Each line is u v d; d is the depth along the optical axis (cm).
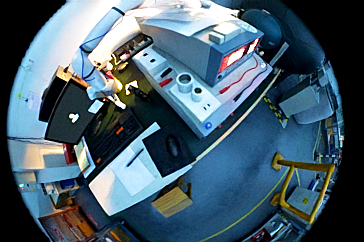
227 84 27.6
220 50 14.4
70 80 27.5
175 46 23.8
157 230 110.7
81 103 41.5
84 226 102.7
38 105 34.5
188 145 50.6
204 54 18.5
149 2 18.7
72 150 98.5
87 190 137.3
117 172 53.4
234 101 26.4
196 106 25.0
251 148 111.6
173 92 26.3
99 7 21.1
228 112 26.4
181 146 50.5
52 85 27.7
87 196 135.8
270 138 108.0
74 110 40.3
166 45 26.6
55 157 76.3
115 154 54.6
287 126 103.5
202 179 115.9
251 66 27.2
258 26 22.6
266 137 109.4
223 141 118.7
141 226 114.7
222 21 15.8
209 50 16.3
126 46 69.8
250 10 18.4
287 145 99.8
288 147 98.9
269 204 90.0
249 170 107.8
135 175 51.6
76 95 35.8
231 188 108.2
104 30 18.1
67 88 28.7
